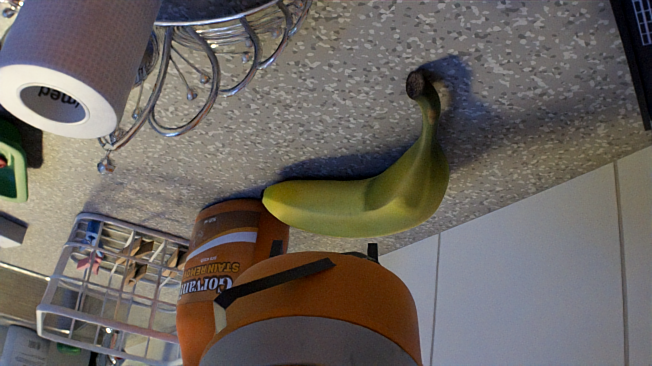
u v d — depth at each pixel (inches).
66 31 6.54
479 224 15.68
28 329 47.61
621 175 12.07
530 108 11.08
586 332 11.58
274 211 14.50
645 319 10.47
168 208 17.88
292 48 10.38
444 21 9.29
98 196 17.76
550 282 12.90
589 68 9.76
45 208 19.43
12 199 16.54
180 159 14.80
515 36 9.35
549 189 13.85
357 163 13.90
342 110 11.98
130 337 41.26
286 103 11.99
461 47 9.80
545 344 12.42
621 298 11.11
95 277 27.10
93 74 6.62
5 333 51.22
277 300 8.02
